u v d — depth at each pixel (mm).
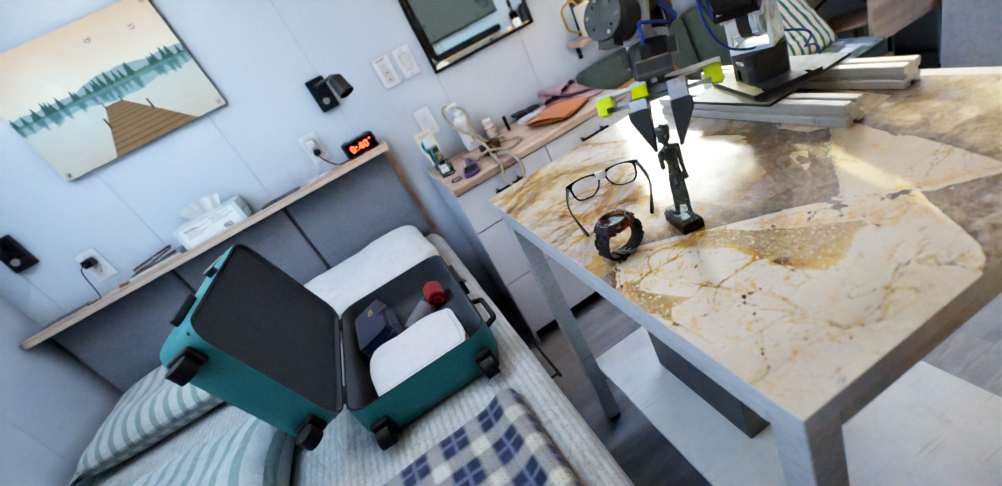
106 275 1623
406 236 1683
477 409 961
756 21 801
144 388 1544
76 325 1590
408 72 1791
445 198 1939
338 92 1517
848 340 420
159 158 1580
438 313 1189
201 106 1563
